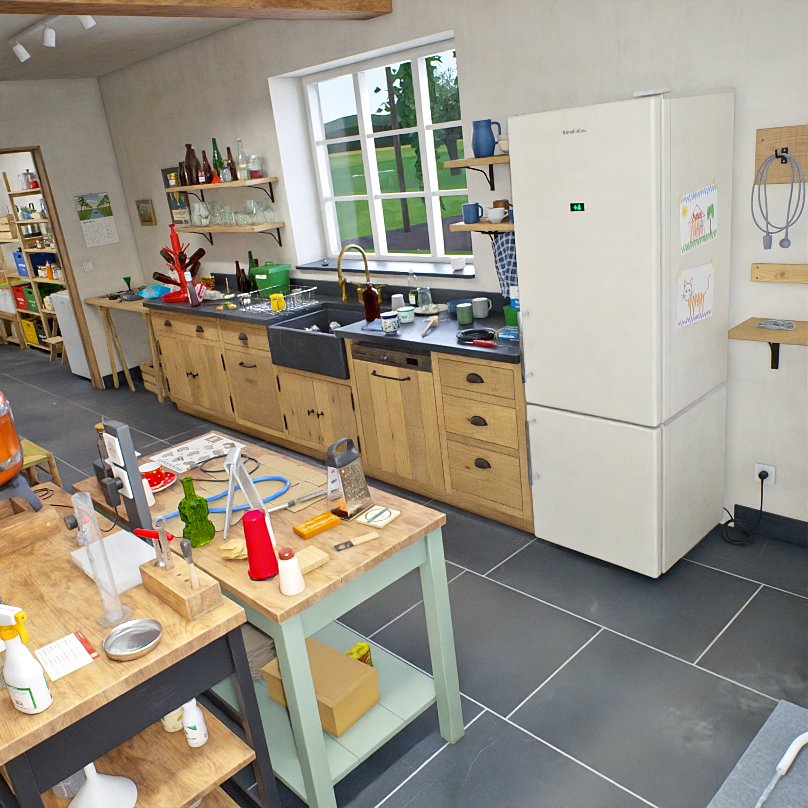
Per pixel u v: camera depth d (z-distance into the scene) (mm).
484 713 2458
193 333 5260
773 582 2935
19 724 1405
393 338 3660
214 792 2068
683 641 2673
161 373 6290
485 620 2926
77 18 4002
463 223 3664
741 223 2915
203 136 5467
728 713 2334
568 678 2566
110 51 5159
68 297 6835
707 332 2919
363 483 2194
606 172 2565
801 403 2965
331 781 1983
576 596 3003
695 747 2225
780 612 2760
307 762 1925
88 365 6855
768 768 1091
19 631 1371
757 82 2718
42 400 6742
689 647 2640
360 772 2288
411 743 2373
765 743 1134
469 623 2920
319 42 4289
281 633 1791
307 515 2210
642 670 2559
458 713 2336
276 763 2150
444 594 2191
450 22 3598
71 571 1938
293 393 4552
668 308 2663
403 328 3825
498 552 3387
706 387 2994
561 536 3256
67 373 7597
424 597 2205
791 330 2764
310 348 4218
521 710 2451
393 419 3919
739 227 2925
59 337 8133
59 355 8453
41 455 4032
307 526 2102
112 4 2884
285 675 1852
